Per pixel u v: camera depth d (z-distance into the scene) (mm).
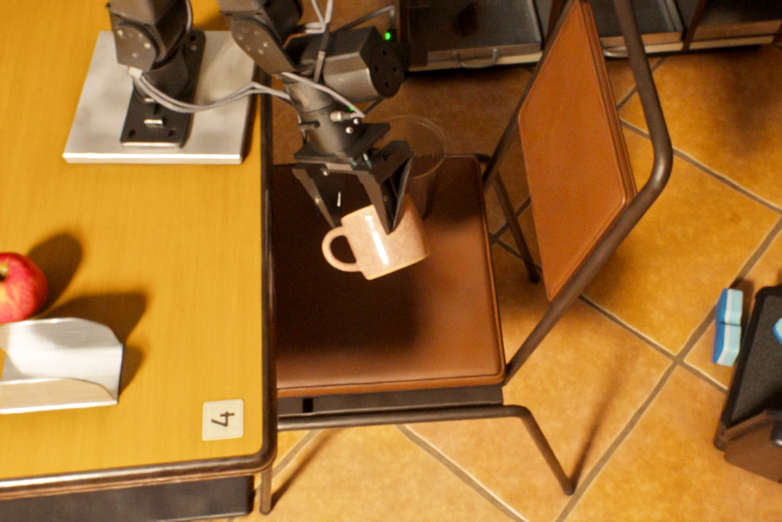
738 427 1293
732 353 1585
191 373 859
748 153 1909
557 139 1043
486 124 1962
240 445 819
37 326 823
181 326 887
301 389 1126
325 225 1247
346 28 940
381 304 1187
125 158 990
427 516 1496
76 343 860
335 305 1184
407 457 1552
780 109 1976
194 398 845
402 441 1568
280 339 1157
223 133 1002
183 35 956
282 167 1318
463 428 1580
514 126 1224
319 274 1207
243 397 845
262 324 887
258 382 853
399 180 969
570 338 1674
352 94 871
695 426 1577
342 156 923
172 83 995
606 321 1693
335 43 862
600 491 1516
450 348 1147
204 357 868
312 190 1012
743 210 1829
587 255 949
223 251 934
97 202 971
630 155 1910
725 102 1989
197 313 894
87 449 818
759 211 1827
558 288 1014
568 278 992
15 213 964
